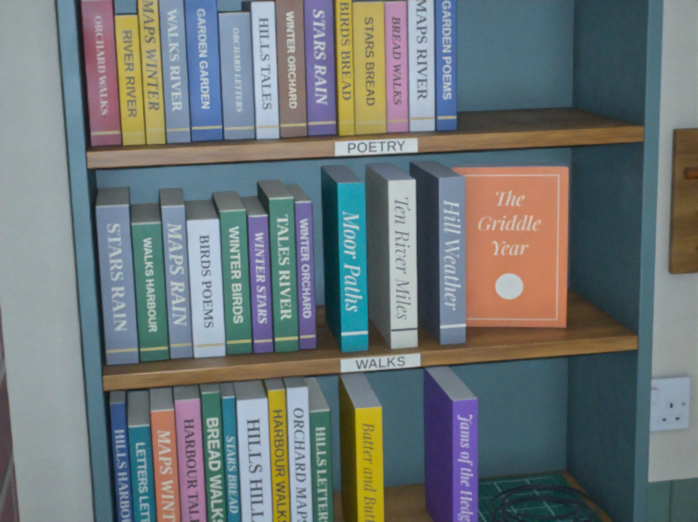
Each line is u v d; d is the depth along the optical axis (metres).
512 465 1.847
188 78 1.432
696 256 1.819
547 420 1.841
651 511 1.920
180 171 1.664
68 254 1.674
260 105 1.446
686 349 1.870
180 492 1.543
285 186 1.598
